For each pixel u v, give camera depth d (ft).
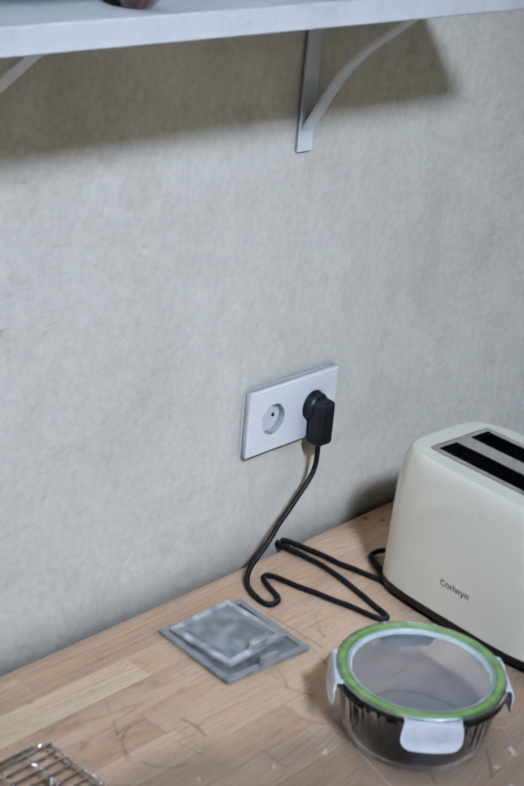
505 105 6.215
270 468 5.861
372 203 5.771
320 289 5.712
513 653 5.344
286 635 5.419
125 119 4.685
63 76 4.445
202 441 5.497
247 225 5.278
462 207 6.235
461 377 6.685
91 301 4.841
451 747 4.654
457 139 6.044
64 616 5.259
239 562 5.919
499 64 6.084
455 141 6.039
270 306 5.524
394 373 6.279
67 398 4.909
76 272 4.749
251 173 5.202
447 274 6.322
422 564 5.586
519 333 6.931
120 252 4.863
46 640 5.232
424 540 5.555
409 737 4.632
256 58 5.027
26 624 5.128
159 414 5.271
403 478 5.617
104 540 5.280
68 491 5.060
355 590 5.757
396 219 5.921
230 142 5.071
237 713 4.979
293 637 5.410
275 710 5.014
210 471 5.590
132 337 5.038
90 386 4.969
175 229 5.016
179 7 3.806
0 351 4.626
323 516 6.247
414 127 5.805
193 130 4.922
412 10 4.389
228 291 5.322
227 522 5.773
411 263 6.100
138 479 5.305
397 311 6.142
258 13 3.921
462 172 6.149
